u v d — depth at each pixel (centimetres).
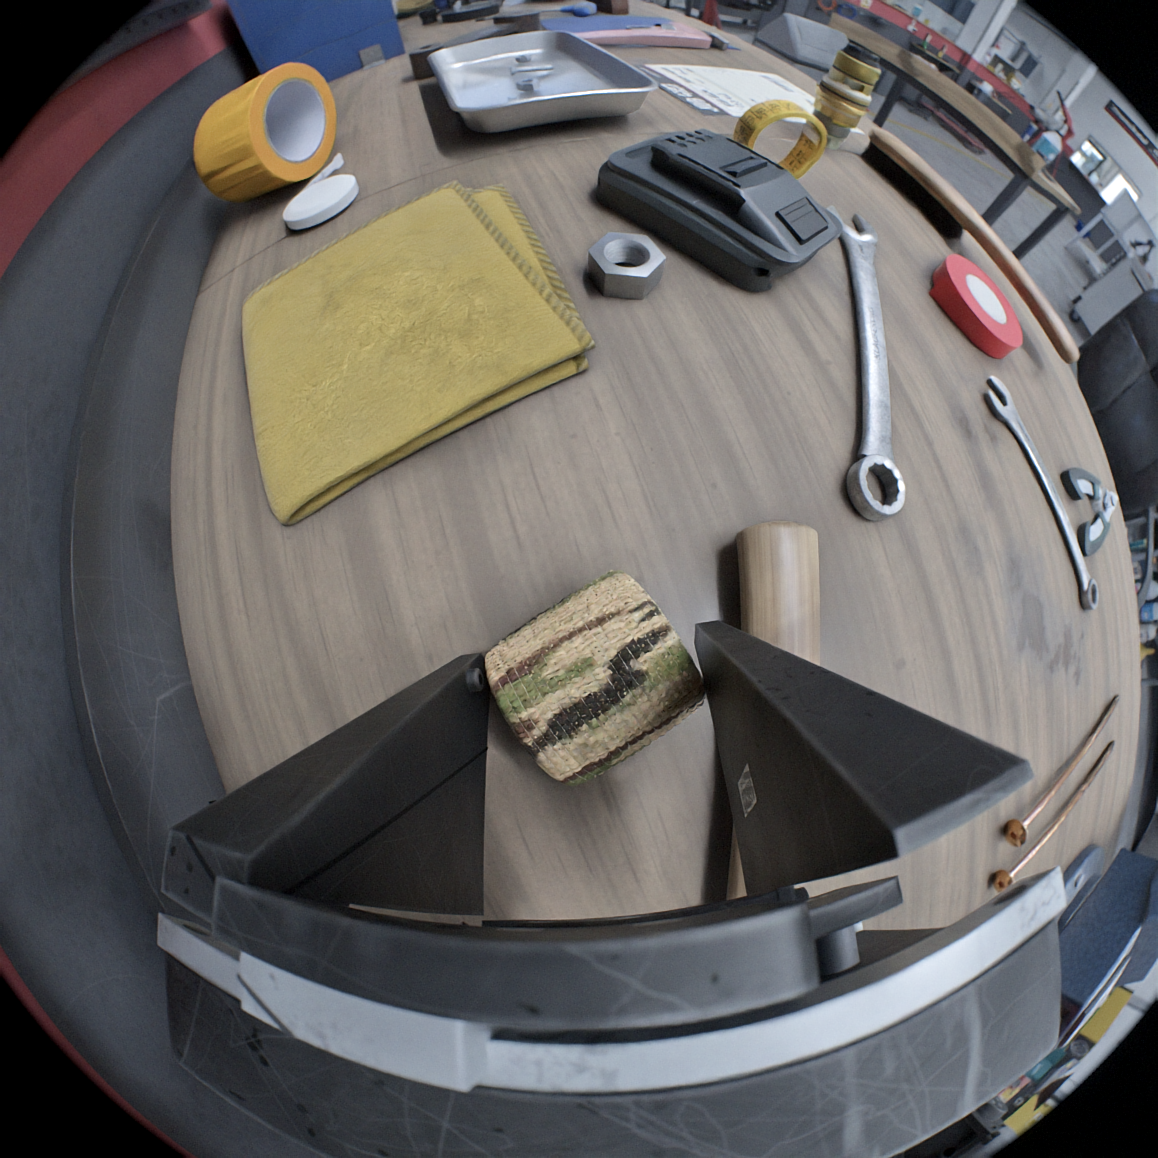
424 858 6.5
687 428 16.6
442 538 15.9
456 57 19.2
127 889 6.7
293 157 17.7
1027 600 15.9
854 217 18.6
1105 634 15.7
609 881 14.3
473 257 16.5
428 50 18.1
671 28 21.4
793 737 5.0
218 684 14.9
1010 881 12.0
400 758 6.8
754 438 16.6
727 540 16.0
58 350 7.7
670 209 16.0
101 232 7.8
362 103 21.4
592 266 16.5
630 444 16.4
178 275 15.3
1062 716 15.0
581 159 19.0
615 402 16.6
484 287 16.2
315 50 16.8
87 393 9.5
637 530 16.0
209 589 15.5
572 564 15.8
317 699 15.0
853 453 16.6
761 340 17.2
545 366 15.4
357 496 16.1
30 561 7.1
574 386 16.7
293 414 15.4
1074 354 14.3
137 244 11.0
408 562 15.8
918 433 16.9
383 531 15.9
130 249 11.4
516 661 11.2
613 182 16.4
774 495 16.3
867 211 19.2
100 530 10.5
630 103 17.2
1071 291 141.9
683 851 14.5
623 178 16.0
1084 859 12.0
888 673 15.4
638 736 10.9
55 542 8.8
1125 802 13.4
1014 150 40.3
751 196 14.0
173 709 12.9
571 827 14.6
